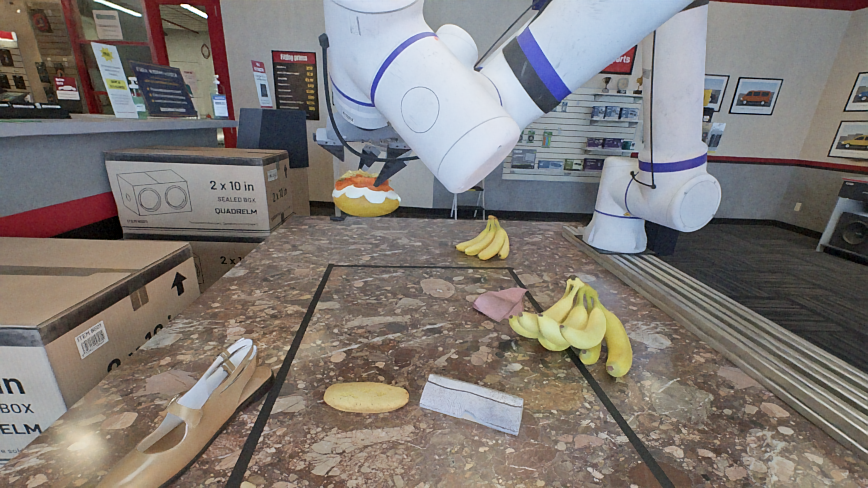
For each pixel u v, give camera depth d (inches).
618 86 188.27
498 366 26.72
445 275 41.98
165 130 77.63
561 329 24.80
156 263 34.12
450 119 13.95
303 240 51.33
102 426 20.17
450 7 177.07
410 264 44.67
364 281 39.47
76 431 19.79
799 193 208.84
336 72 16.76
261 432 20.27
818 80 196.18
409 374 25.44
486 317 33.36
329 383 24.22
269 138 96.94
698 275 140.51
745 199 217.26
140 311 32.24
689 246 175.66
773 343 28.57
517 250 51.43
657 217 40.58
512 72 17.65
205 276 70.46
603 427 21.72
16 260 32.75
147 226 66.27
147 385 23.29
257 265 42.26
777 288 131.98
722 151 206.89
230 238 68.08
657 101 36.10
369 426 21.01
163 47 192.04
